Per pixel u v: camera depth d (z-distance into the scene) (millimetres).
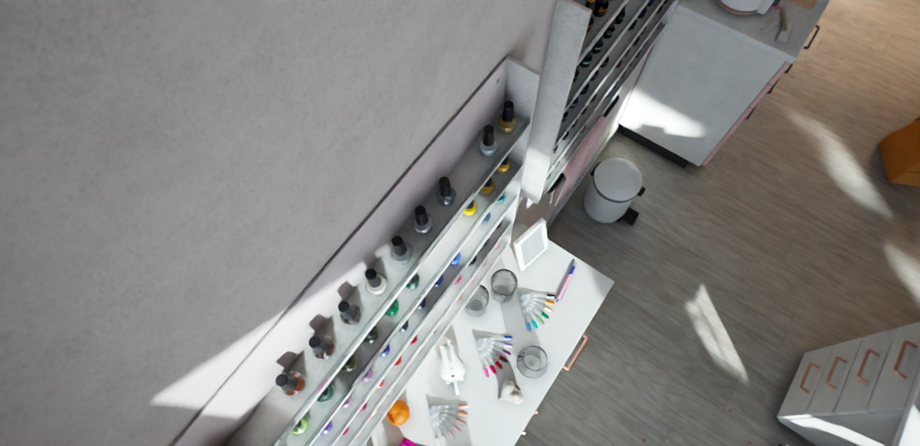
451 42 599
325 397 816
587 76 1084
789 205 2565
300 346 703
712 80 2126
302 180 494
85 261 333
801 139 2722
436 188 821
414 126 639
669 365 2260
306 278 616
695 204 2580
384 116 561
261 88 381
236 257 472
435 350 1474
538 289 1541
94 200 314
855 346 1889
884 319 2321
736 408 2180
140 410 476
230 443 671
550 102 1044
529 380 1433
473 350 1471
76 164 291
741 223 2531
